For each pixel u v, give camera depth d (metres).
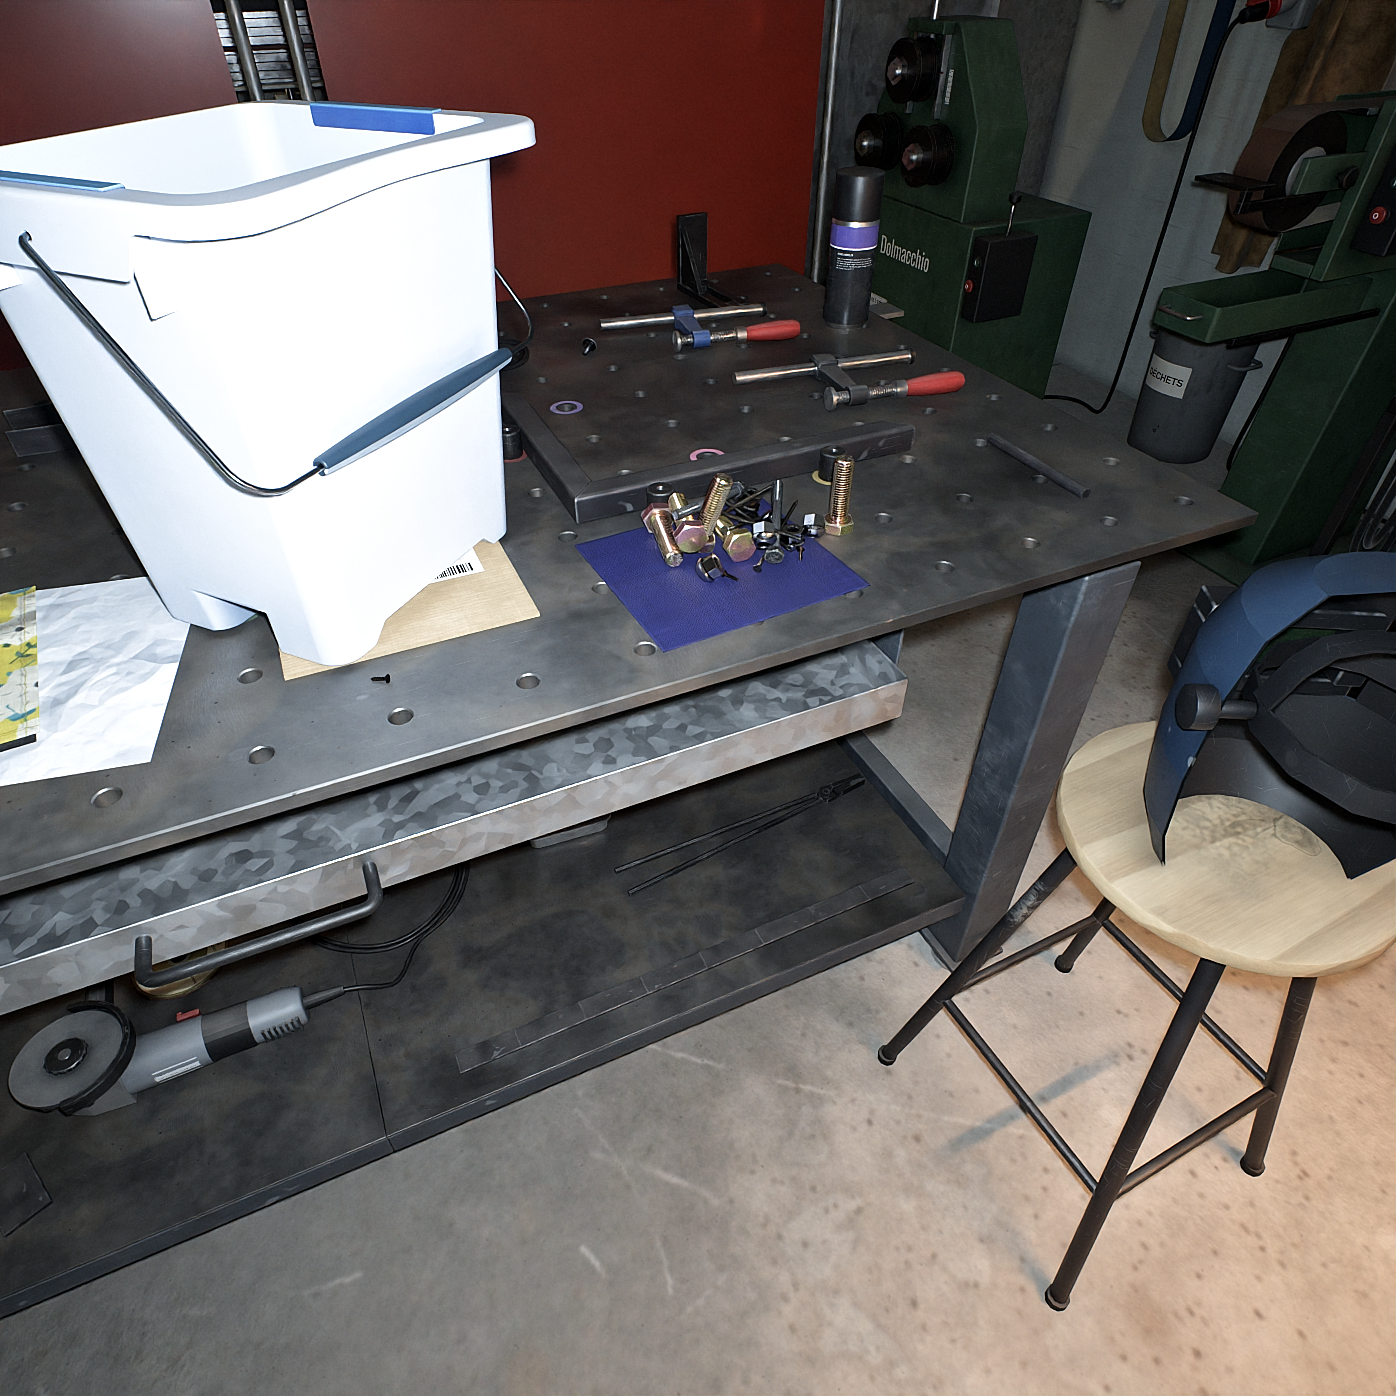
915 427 1.057
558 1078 1.159
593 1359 1.072
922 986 1.448
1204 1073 1.335
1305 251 1.928
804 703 0.988
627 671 0.711
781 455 0.939
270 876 0.811
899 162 2.456
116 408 0.604
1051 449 1.010
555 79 2.059
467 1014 1.193
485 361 0.716
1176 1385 1.049
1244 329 1.831
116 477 0.658
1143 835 0.879
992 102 2.179
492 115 0.666
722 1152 1.253
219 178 0.722
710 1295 1.122
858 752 1.574
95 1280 1.139
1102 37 2.980
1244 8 2.366
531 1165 1.242
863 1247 1.162
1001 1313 1.105
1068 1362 1.067
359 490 0.649
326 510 0.624
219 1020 1.117
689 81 2.177
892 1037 1.382
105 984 1.175
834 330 1.315
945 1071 1.340
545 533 0.876
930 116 2.303
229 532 0.644
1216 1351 1.074
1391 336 2.025
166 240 0.489
